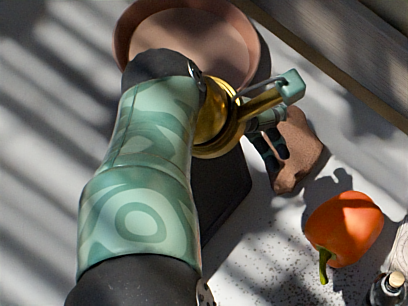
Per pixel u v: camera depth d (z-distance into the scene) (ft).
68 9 2.783
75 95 2.653
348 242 2.406
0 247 2.391
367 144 2.837
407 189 2.797
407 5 2.586
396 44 2.608
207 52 2.820
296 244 2.611
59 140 2.574
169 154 1.296
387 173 2.806
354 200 2.471
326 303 2.549
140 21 2.803
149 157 1.243
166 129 1.358
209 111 1.699
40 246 2.418
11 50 2.668
